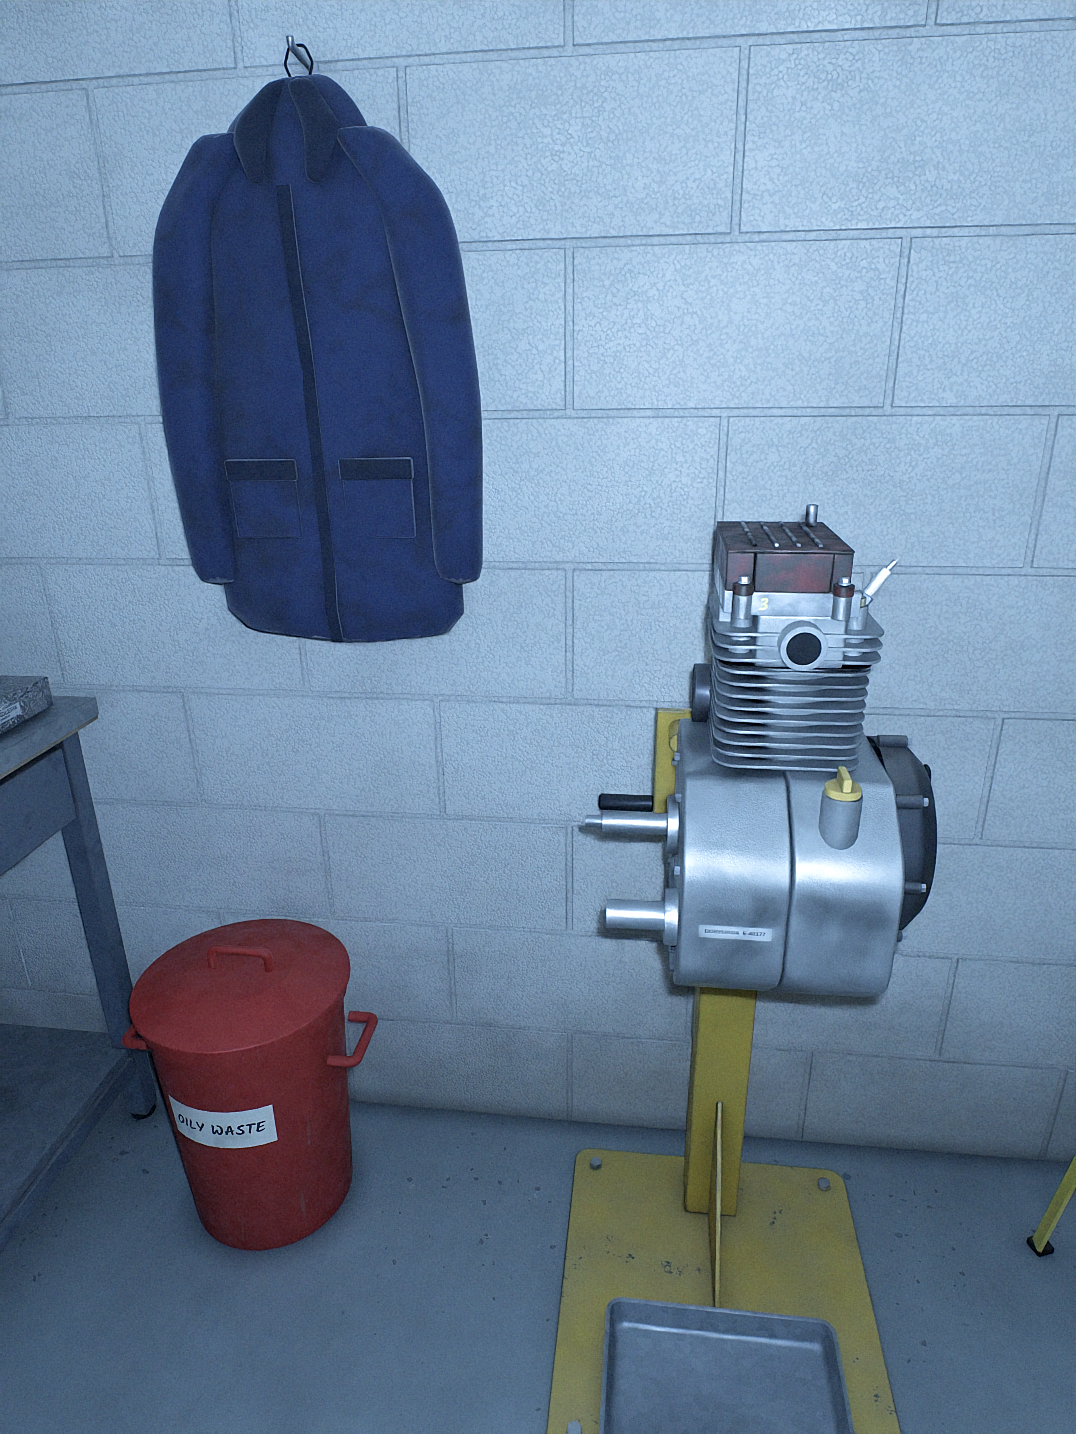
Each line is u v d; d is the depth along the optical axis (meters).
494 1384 1.329
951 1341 1.375
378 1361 1.363
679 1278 1.476
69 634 1.553
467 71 1.176
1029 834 1.456
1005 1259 1.501
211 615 1.505
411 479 1.263
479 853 1.604
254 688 1.545
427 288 1.164
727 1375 1.326
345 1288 1.475
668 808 1.003
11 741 1.352
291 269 1.164
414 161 1.134
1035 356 1.210
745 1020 1.430
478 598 1.434
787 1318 1.364
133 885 1.731
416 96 1.194
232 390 1.265
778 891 0.857
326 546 1.317
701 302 1.240
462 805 1.574
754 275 1.219
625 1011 1.686
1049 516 1.280
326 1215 1.583
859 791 0.841
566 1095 1.781
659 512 1.350
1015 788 1.431
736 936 0.880
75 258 1.328
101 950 1.673
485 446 1.348
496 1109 1.815
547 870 1.598
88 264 1.330
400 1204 1.626
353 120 1.139
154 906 1.747
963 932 1.535
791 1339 1.368
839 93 1.132
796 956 0.880
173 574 1.488
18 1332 1.409
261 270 1.182
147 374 1.375
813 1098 1.702
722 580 0.875
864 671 0.866
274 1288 1.476
